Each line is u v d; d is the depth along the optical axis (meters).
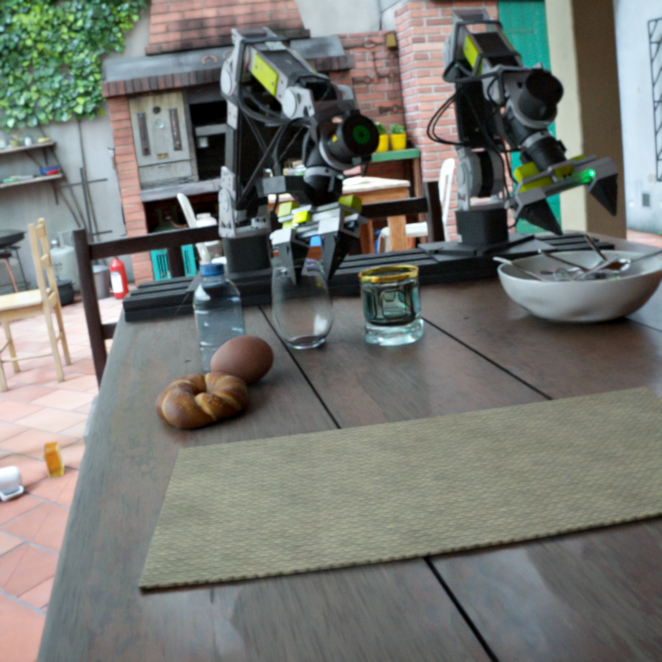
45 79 6.295
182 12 5.954
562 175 1.099
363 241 5.033
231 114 1.300
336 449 0.700
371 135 1.025
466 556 0.505
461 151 1.397
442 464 0.642
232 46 6.070
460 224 1.450
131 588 0.508
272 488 0.634
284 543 0.543
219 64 5.942
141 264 6.135
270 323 1.253
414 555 0.510
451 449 0.670
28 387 3.928
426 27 6.144
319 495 0.612
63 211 6.682
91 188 6.688
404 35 6.322
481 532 0.525
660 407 0.700
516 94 1.115
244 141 1.315
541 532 0.514
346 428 0.748
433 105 6.324
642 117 6.359
